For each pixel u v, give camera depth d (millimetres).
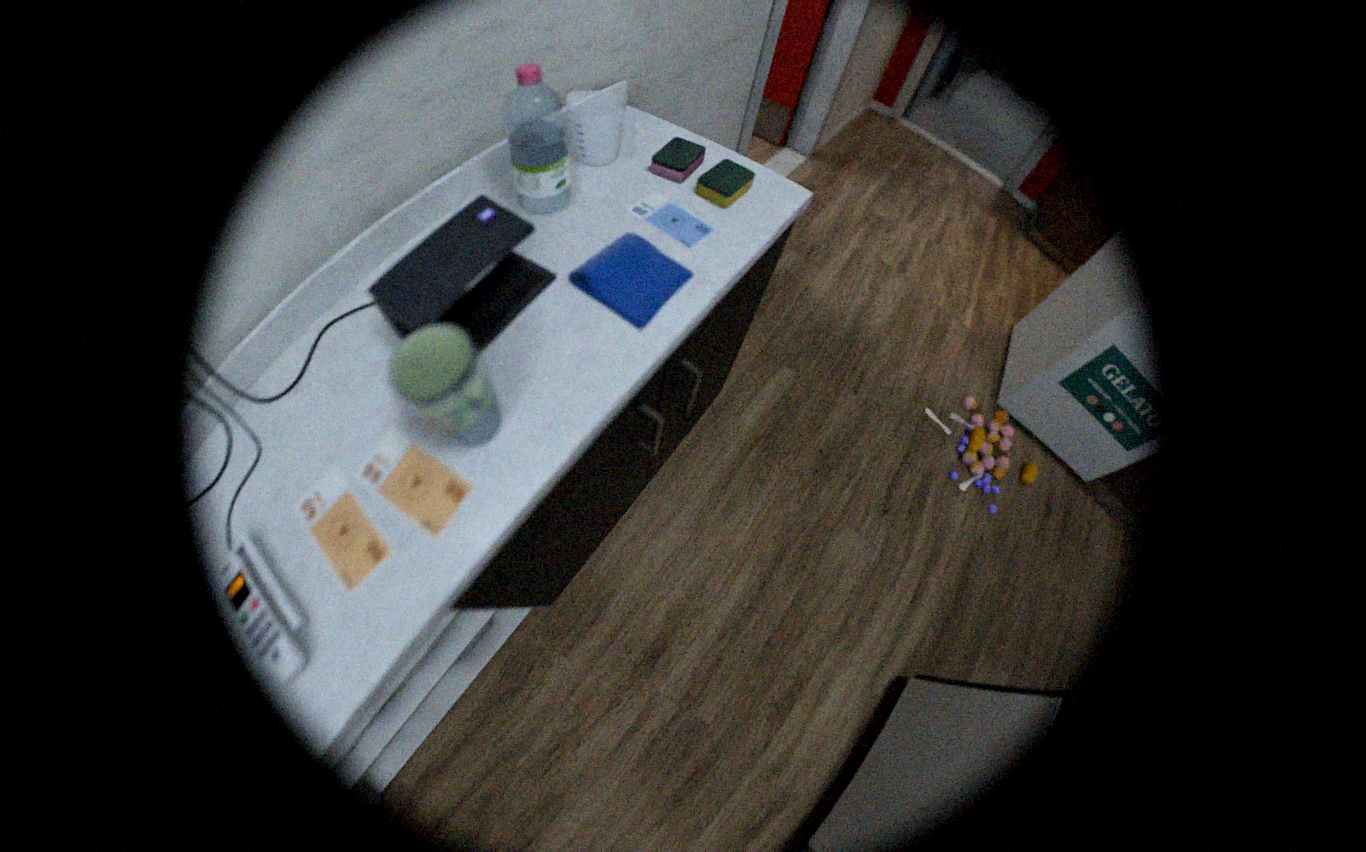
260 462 423
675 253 616
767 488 1430
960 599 1327
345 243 512
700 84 982
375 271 555
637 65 758
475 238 475
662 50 778
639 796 1005
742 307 839
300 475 426
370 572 396
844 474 1480
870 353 1715
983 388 1722
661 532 1336
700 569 1301
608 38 645
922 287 1931
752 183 691
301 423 451
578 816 959
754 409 1546
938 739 810
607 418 515
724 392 1562
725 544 1340
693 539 1337
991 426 1595
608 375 522
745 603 1271
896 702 1150
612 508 983
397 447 455
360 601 383
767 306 1751
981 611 1313
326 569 389
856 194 2184
